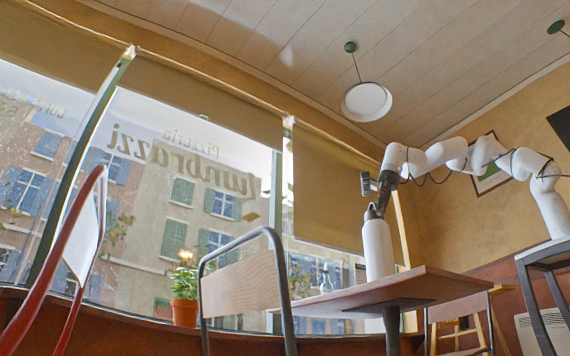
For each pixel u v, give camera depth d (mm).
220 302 730
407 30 1691
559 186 1533
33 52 1071
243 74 1981
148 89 1462
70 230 337
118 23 1465
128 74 1411
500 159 969
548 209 785
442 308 1465
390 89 2184
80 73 1207
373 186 985
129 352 877
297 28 1745
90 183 382
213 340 1112
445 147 1013
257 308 610
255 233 667
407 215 2531
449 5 1455
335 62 1988
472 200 2183
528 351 1353
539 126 1738
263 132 1876
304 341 1185
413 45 1795
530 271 1556
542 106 1738
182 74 1670
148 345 939
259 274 628
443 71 1962
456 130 2479
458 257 2149
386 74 2056
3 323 667
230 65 1940
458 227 2235
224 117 1726
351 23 1693
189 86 1658
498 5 1393
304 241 1680
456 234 2233
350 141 2449
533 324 642
